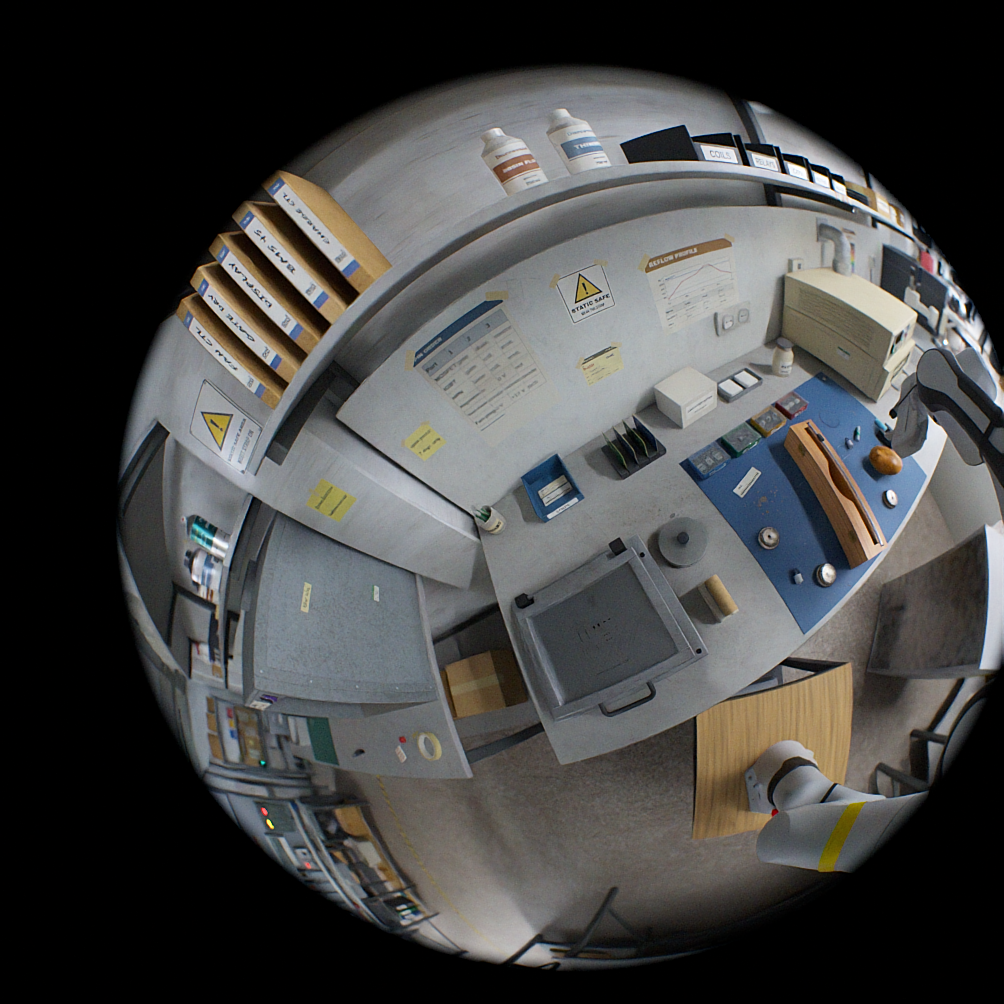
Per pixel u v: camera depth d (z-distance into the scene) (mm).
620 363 593
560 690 475
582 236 326
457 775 468
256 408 231
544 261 352
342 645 433
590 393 635
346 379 376
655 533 575
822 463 405
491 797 1086
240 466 263
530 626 547
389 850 834
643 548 557
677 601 485
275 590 330
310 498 422
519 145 101
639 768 966
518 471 744
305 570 432
